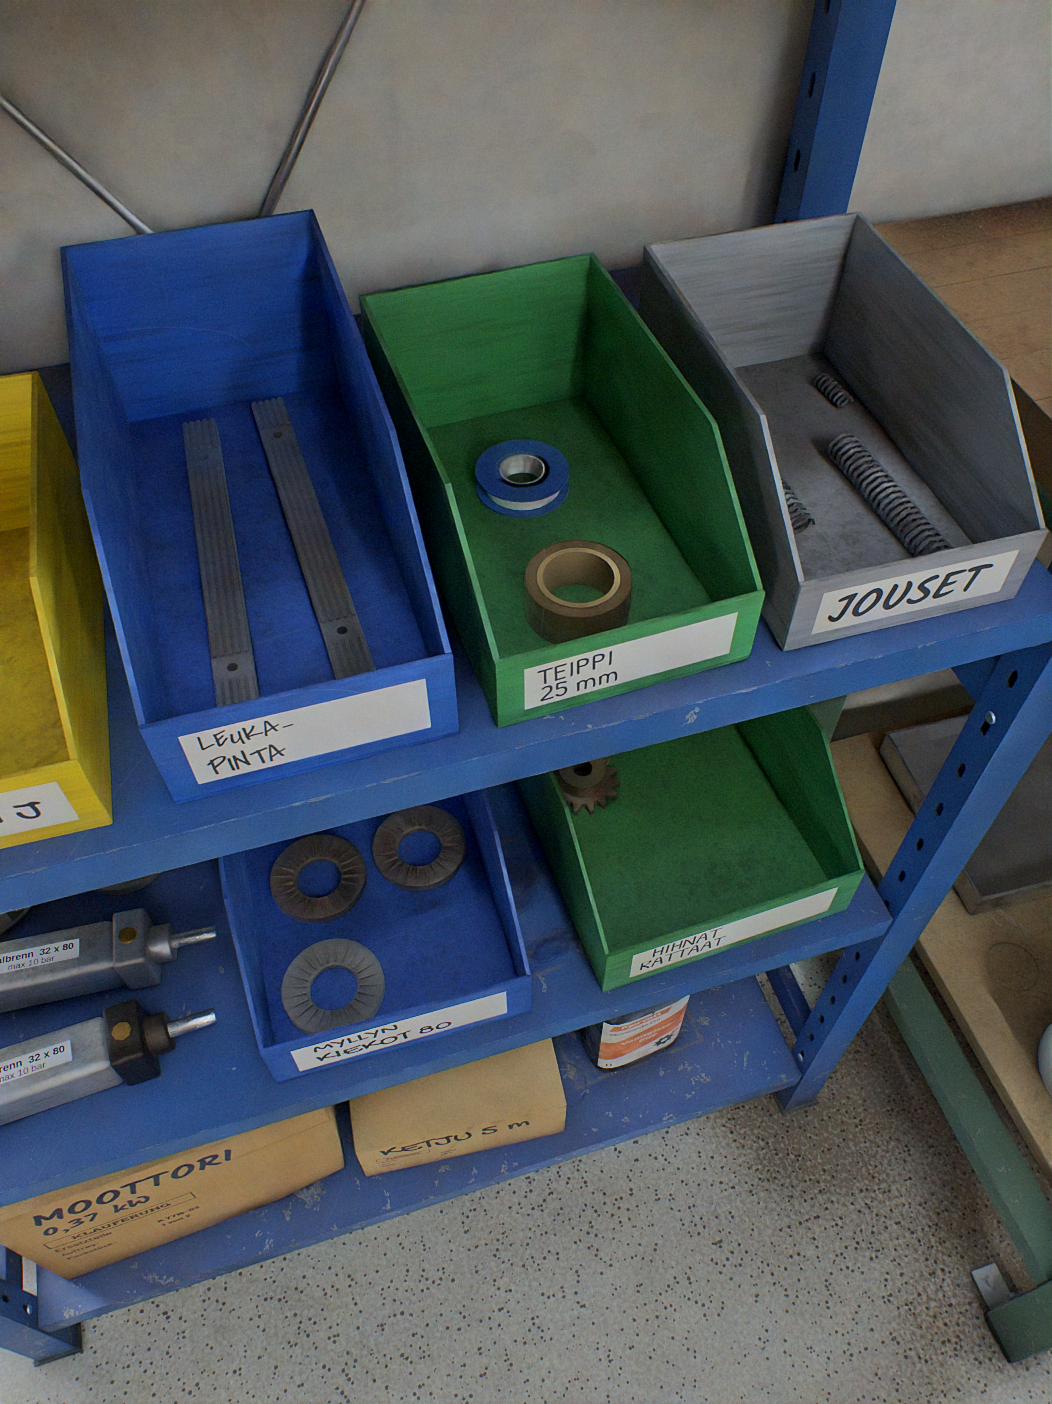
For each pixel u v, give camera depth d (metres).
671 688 0.557
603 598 0.556
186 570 0.602
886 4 0.679
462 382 0.662
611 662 0.529
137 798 0.514
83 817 0.495
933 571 0.554
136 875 0.518
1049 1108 1.097
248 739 0.490
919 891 0.857
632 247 0.808
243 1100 0.802
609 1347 1.140
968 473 0.607
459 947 0.874
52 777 0.468
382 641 0.570
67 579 0.520
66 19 0.593
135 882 0.901
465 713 0.546
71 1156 0.777
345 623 0.564
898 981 1.203
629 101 0.723
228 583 0.579
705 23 0.699
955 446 0.613
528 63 0.685
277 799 0.514
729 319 0.689
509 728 0.541
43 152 0.640
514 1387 1.117
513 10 0.659
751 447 0.552
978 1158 1.093
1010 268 0.804
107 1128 0.789
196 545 0.614
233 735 0.485
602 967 0.828
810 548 0.615
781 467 0.658
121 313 0.627
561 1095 1.093
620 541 0.618
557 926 0.890
